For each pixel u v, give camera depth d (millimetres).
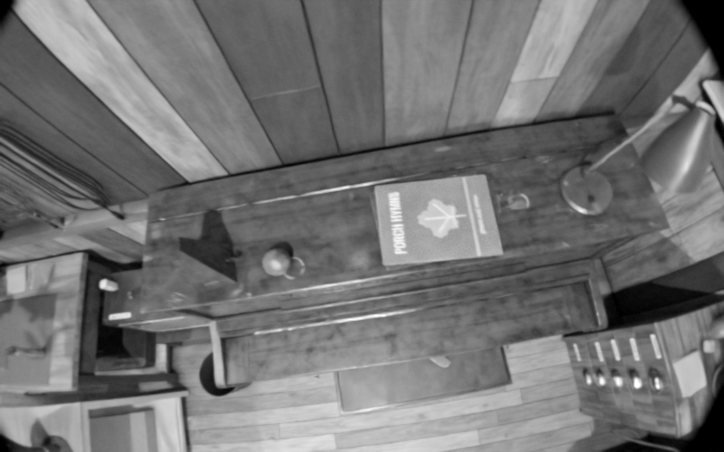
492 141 1020
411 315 1306
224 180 1077
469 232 908
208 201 1058
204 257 846
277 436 1904
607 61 866
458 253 892
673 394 1021
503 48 805
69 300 1408
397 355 1263
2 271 1506
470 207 931
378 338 1291
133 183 1128
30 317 1400
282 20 668
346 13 674
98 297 1564
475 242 897
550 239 901
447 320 1285
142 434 1742
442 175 1000
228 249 964
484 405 1842
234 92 832
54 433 1197
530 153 993
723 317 1018
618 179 935
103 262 1771
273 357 1309
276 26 679
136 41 653
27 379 1301
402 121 1027
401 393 1463
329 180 1035
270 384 2008
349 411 1476
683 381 1024
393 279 1104
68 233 1294
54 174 1004
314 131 1018
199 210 1050
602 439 1696
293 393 1977
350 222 981
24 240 1288
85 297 1483
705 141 504
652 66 891
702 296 1302
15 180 989
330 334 1315
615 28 758
